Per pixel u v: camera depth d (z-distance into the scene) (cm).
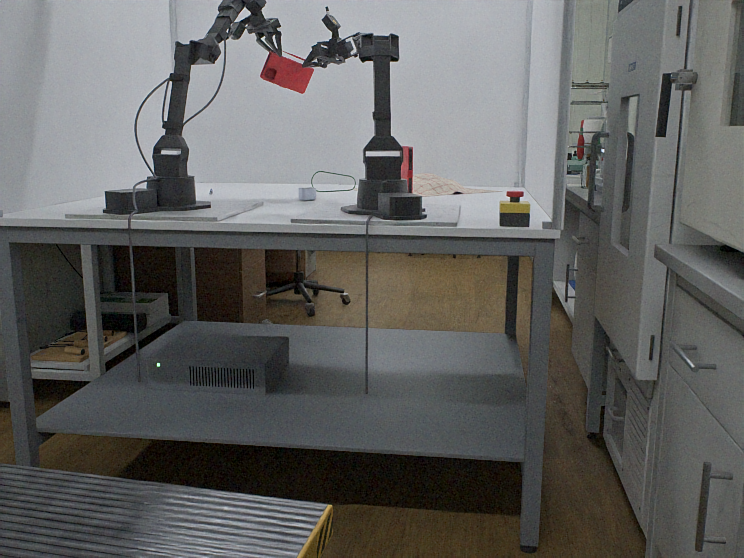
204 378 224.1
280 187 277.6
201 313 356.8
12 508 77.7
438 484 216.3
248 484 215.8
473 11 274.0
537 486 177.5
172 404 215.2
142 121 266.9
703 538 115.7
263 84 290.0
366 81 284.4
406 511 201.0
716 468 120.7
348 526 193.3
